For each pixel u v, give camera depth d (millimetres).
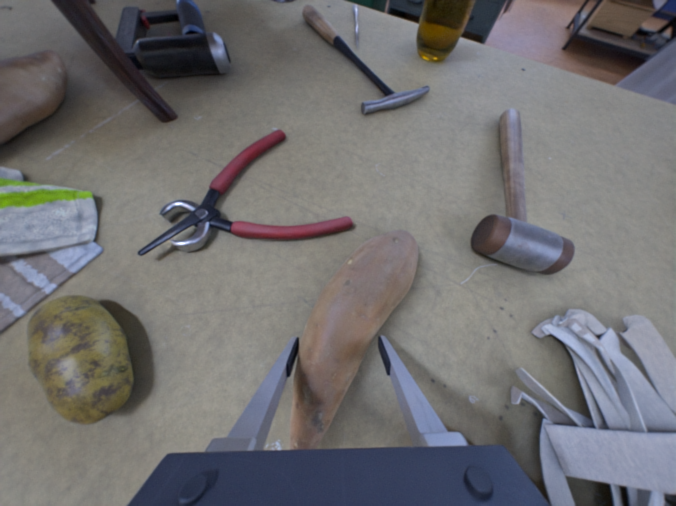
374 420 160
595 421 150
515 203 227
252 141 278
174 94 308
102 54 217
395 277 156
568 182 283
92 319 152
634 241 248
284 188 248
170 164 252
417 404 98
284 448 150
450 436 81
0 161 239
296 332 182
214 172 251
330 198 246
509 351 187
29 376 158
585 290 217
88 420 132
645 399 159
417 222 240
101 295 185
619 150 320
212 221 210
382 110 324
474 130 318
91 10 198
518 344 190
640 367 188
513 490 53
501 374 179
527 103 358
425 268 216
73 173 238
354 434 155
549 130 330
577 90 387
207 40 298
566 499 134
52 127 266
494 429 162
